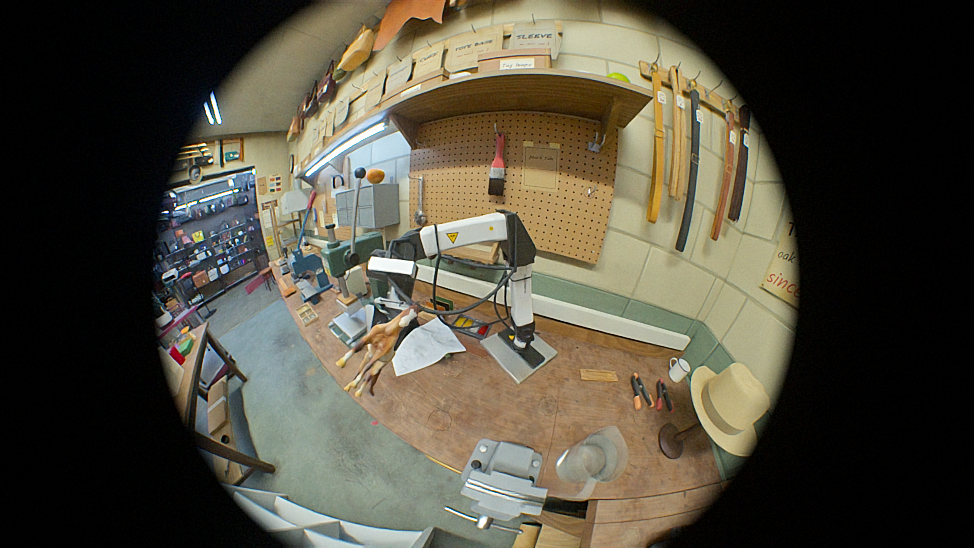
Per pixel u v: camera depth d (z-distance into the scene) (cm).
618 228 44.2
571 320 61.7
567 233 51.1
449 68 33.8
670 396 30.6
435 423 35.3
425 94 30.8
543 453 27.9
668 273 39.3
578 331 63.4
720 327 22.3
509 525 33.6
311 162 64.8
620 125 27.4
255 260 242.1
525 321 49.2
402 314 24.5
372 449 69.5
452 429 34.3
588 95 21.0
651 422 25.8
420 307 28.7
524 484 15.7
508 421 36.9
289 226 175.8
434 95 31.9
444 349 55.8
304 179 91.2
